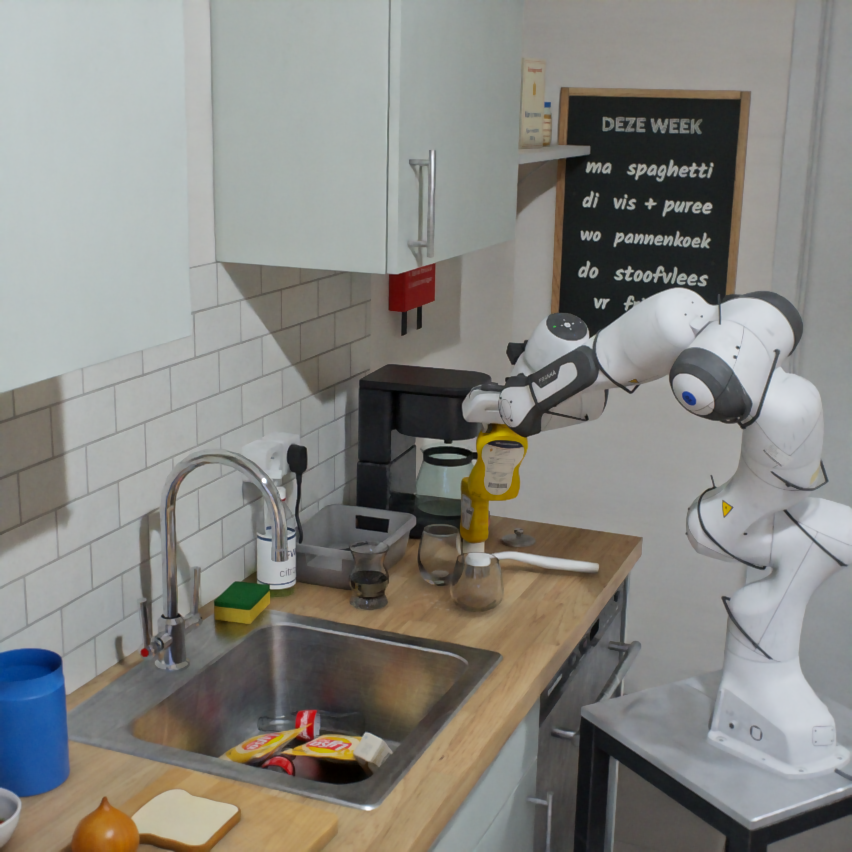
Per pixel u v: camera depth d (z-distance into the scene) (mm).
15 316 1226
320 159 2065
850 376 3461
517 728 2022
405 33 1987
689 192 3435
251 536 2393
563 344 2097
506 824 2025
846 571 3582
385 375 2615
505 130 2468
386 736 2154
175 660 2001
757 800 1851
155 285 1437
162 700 1913
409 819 1612
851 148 3333
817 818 1876
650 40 3404
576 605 2298
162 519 1954
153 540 2087
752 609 1960
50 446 1815
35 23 1206
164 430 2081
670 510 3672
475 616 2240
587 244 3570
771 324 1765
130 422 1990
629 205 3503
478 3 2261
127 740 1787
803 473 1810
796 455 1780
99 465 1928
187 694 1975
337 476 2713
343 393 2695
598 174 3515
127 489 2003
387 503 2613
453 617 2234
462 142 2264
